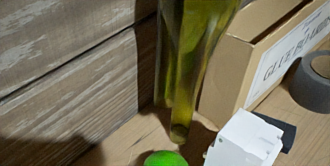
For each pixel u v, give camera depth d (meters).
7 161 0.310
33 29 0.259
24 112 0.295
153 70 0.439
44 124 0.323
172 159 0.327
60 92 0.318
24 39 0.257
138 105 0.455
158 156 0.331
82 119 0.368
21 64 0.267
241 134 0.290
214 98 0.412
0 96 0.267
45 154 0.348
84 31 0.303
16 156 0.316
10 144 0.301
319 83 0.423
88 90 0.350
